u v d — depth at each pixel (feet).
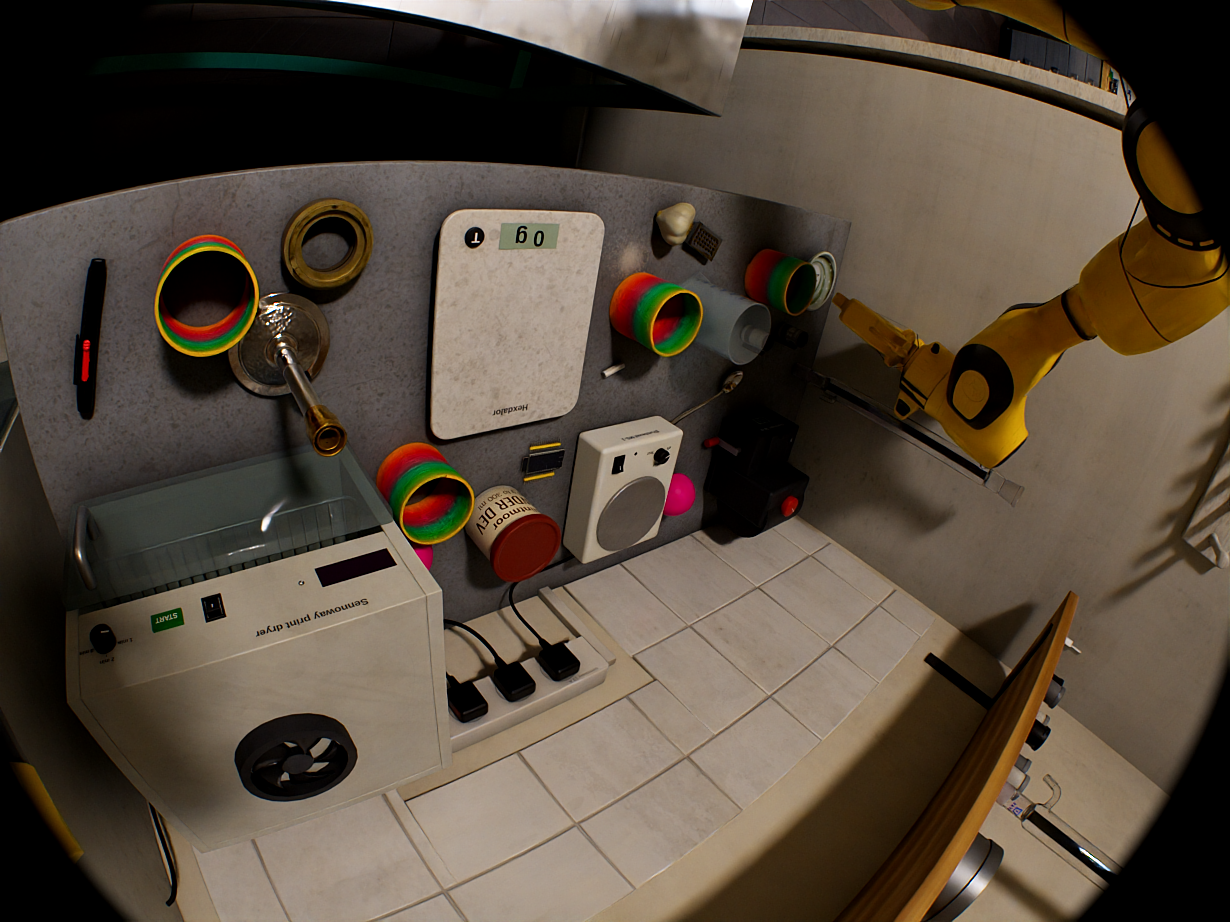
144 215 0.939
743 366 2.705
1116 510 1.929
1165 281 0.901
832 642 2.570
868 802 1.817
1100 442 1.957
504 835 1.585
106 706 0.756
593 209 1.753
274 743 1.027
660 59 2.032
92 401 1.025
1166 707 1.677
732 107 3.094
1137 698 1.835
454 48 3.405
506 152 4.192
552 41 1.734
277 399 1.425
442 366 1.656
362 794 1.405
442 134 3.786
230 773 1.045
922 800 1.812
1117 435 1.876
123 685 0.776
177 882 1.092
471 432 1.848
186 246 0.986
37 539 1.120
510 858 1.521
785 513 2.796
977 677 2.434
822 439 3.273
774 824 1.735
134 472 1.212
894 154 2.423
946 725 2.161
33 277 0.794
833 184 2.765
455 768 1.792
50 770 0.716
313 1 1.183
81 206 0.809
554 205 1.660
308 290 1.333
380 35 3.022
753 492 2.759
